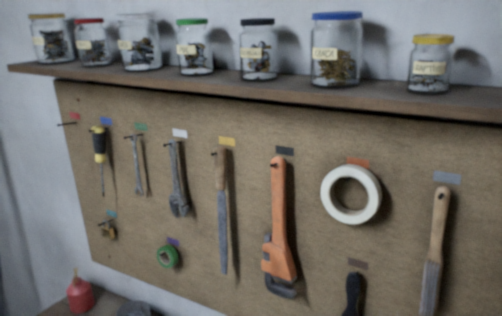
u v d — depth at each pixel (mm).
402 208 810
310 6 809
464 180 734
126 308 1358
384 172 804
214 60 963
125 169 1197
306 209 925
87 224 1390
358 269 908
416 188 783
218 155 946
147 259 1286
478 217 743
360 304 936
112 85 1124
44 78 1308
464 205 749
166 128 1061
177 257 1175
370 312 929
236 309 1154
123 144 1165
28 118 1426
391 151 783
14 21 1287
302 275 994
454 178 741
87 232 1406
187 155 1055
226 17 910
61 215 1526
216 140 991
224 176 968
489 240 747
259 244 1031
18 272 1863
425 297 787
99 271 1522
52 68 1031
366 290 915
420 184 776
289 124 875
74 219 1491
